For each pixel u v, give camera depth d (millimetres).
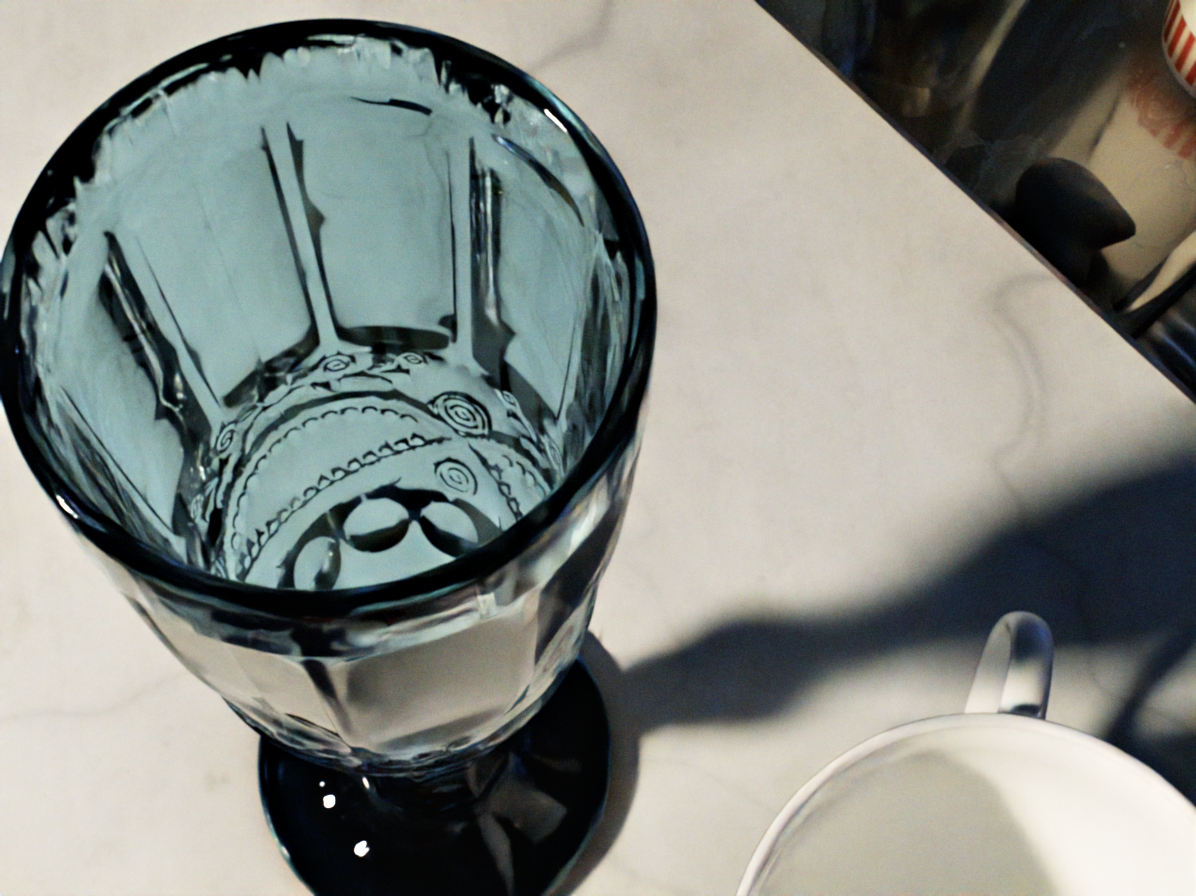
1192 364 506
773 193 384
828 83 396
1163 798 266
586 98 391
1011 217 524
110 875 321
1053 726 267
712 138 389
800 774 335
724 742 336
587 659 341
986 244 382
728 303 373
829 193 385
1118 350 374
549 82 393
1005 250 382
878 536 354
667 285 374
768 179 386
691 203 382
